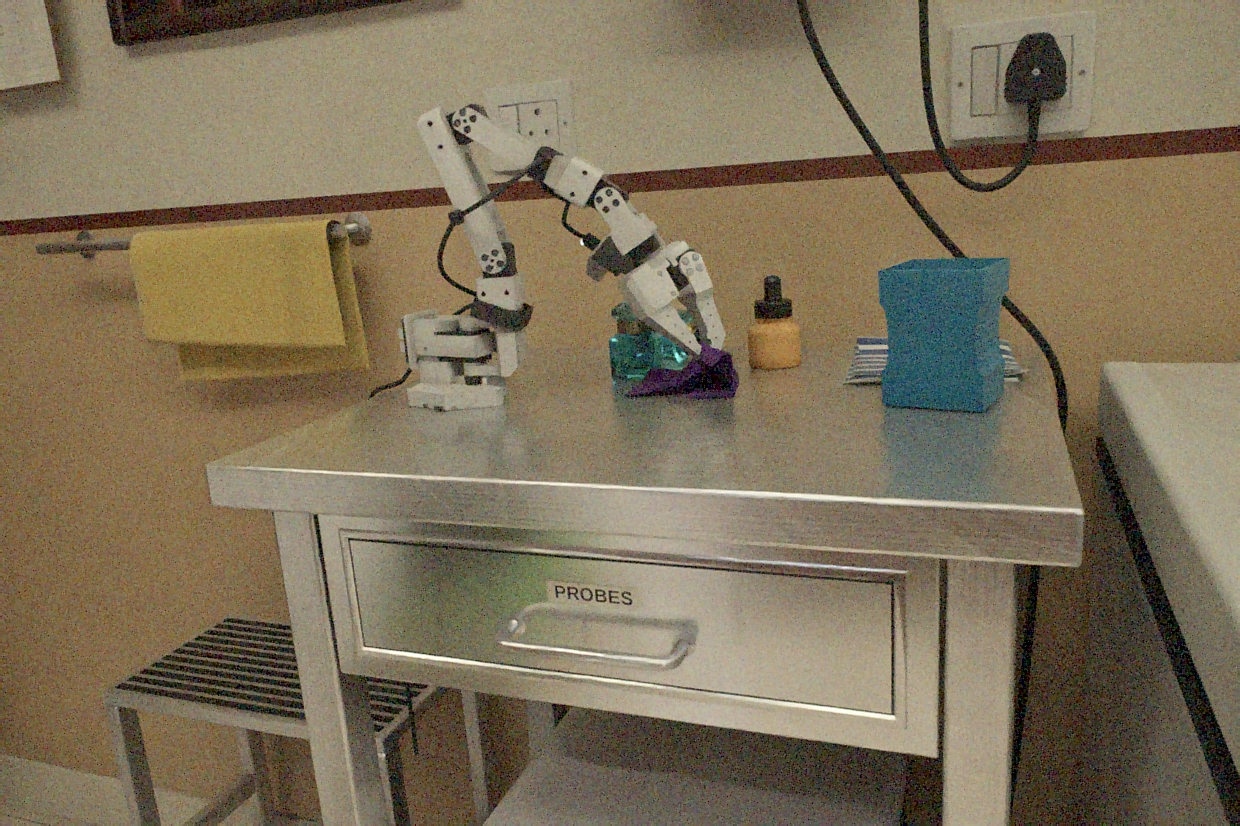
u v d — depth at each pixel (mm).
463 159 810
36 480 1532
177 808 1598
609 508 610
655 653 661
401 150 1150
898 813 893
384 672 755
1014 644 570
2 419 1525
